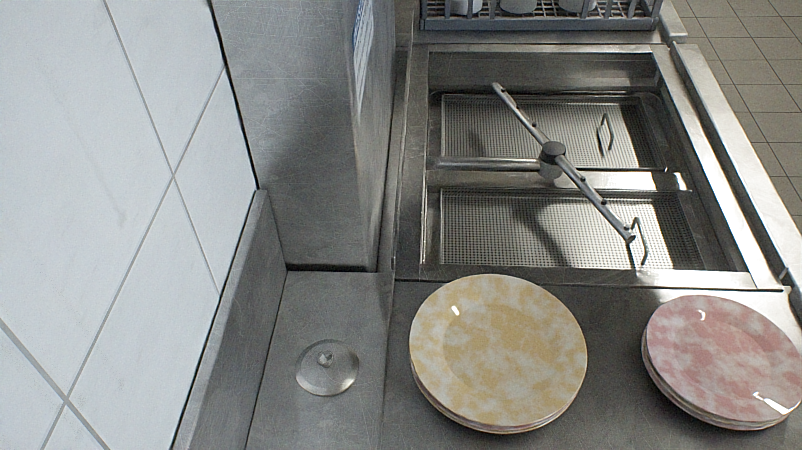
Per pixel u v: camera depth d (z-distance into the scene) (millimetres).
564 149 1066
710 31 3003
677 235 1041
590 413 707
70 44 363
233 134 652
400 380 740
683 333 748
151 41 463
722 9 3150
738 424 667
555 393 685
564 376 701
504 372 714
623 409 710
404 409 714
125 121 427
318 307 793
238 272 641
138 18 443
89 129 383
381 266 957
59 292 357
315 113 656
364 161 761
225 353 595
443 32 1319
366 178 788
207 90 576
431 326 752
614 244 1029
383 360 737
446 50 1268
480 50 1265
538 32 1311
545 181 1117
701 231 1050
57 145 352
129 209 434
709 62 2813
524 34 1307
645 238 992
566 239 1039
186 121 529
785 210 926
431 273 855
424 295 828
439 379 700
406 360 759
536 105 1309
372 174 864
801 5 3154
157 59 473
